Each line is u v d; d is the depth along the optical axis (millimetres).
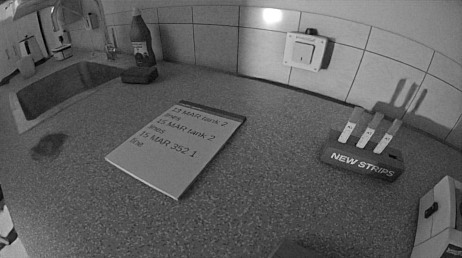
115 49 643
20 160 261
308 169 271
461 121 252
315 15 343
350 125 245
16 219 165
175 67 606
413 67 285
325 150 267
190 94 452
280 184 251
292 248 149
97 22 746
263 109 401
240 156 294
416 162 268
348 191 235
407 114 348
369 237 176
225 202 230
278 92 464
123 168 260
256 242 187
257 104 416
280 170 271
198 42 549
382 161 231
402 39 268
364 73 362
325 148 269
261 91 466
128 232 190
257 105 413
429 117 314
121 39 732
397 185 233
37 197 207
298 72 452
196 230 199
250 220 210
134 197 230
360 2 276
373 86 366
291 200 230
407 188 226
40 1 511
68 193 223
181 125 343
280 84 506
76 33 929
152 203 225
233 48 504
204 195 238
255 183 253
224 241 188
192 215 214
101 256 160
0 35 881
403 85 321
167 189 235
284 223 205
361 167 251
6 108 435
